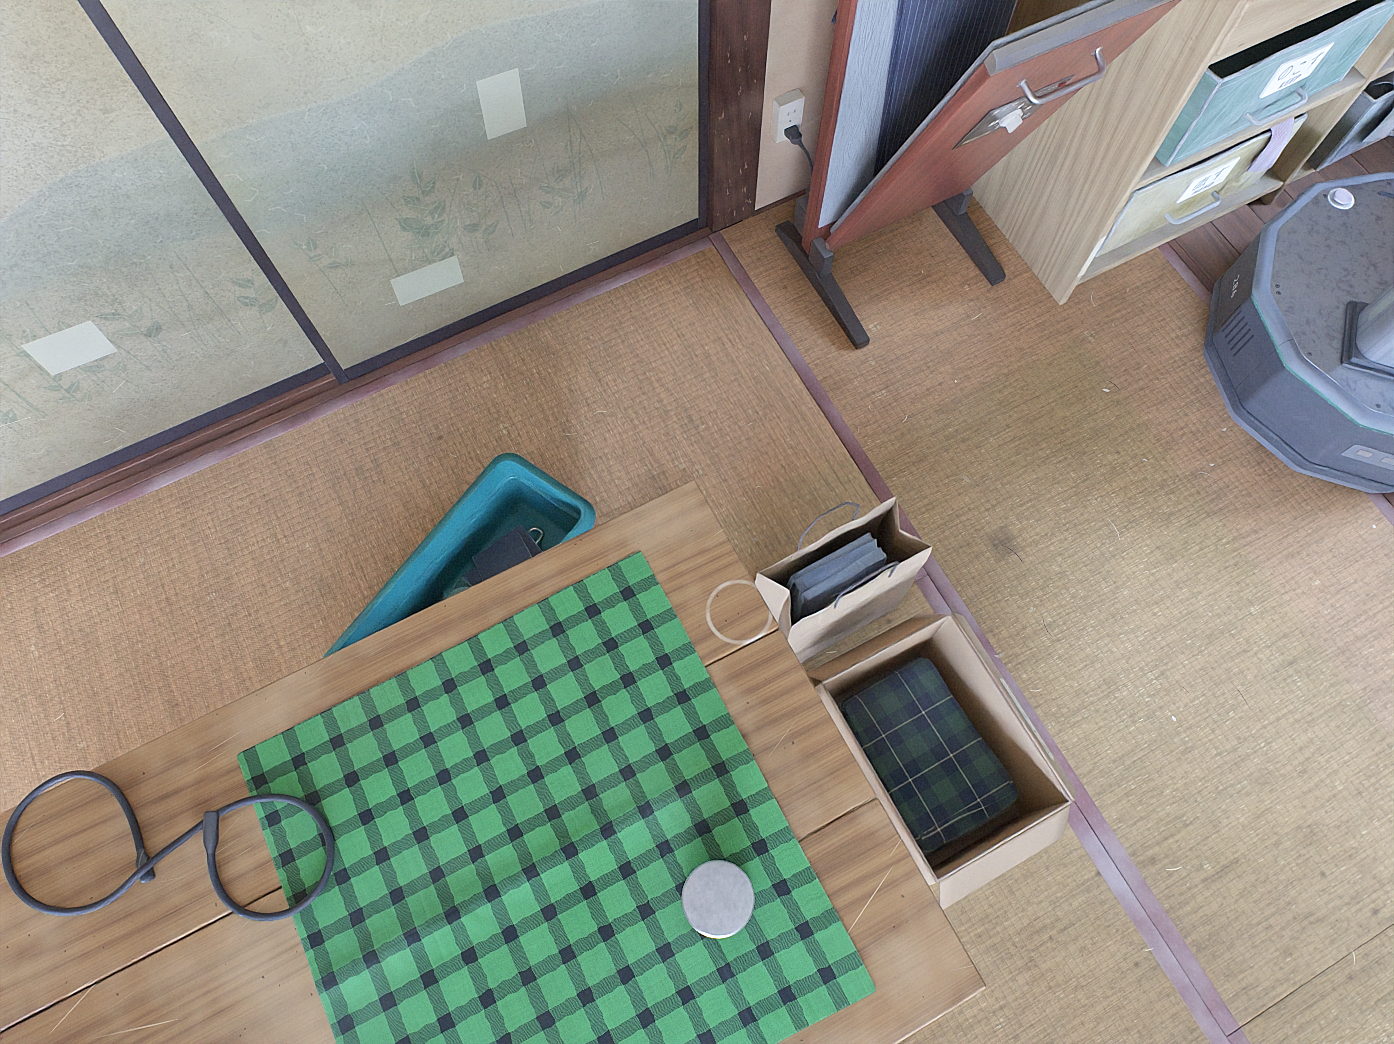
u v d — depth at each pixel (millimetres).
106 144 1328
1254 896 1599
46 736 1696
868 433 1918
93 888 948
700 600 1059
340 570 1812
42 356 1581
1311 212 1803
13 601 1788
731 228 2103
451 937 931
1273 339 1726
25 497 1842
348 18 1306
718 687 1024
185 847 963
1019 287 2047
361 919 938
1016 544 1832
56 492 1869
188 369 1767
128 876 953
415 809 976
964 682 1613
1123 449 1907
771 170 2029
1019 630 1769
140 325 1626
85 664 1744
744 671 1030
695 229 2094
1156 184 1812
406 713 1012
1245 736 1698
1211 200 2014
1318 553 1826
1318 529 1844
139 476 1882
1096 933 1579
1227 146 1751
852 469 1889
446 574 1760
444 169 1613
